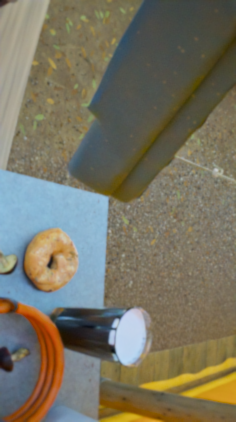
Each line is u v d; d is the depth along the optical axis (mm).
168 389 2238
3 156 750
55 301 678
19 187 641
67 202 713
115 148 59
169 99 51
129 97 53
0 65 753
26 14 804
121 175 62
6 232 617
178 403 1461
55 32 1788
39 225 665
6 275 611
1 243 609
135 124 55
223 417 1338
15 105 776
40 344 624
